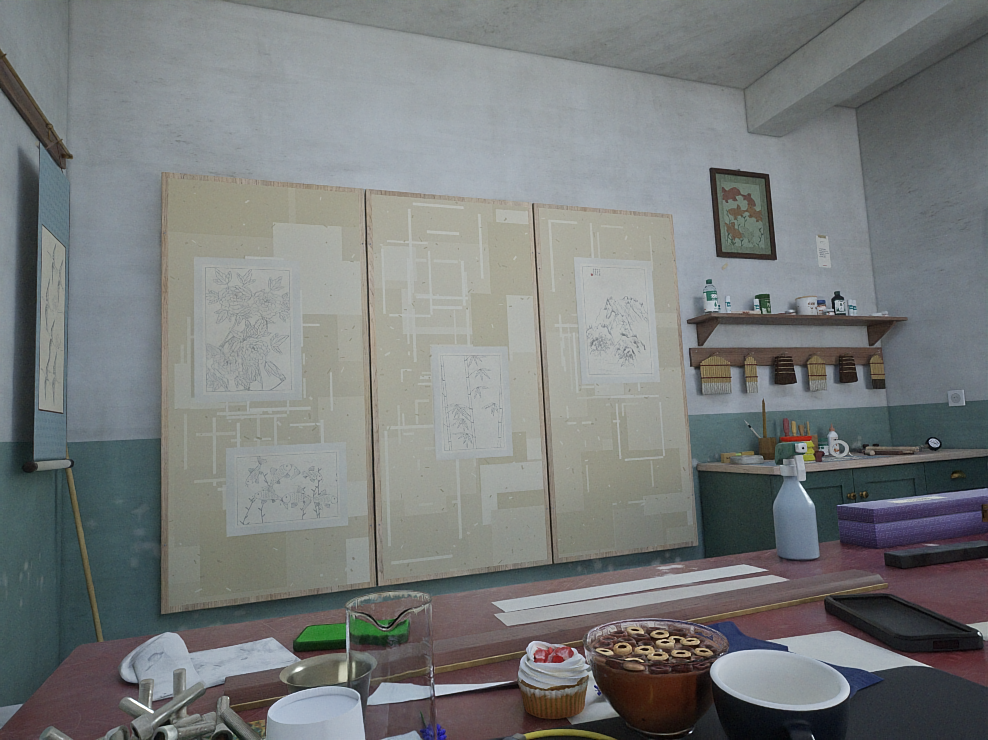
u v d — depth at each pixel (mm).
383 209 2824
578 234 3147
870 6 2916
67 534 2343
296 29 2835
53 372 2077
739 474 3001
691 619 816
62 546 2334
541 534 2912
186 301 2512
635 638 566
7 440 1864
